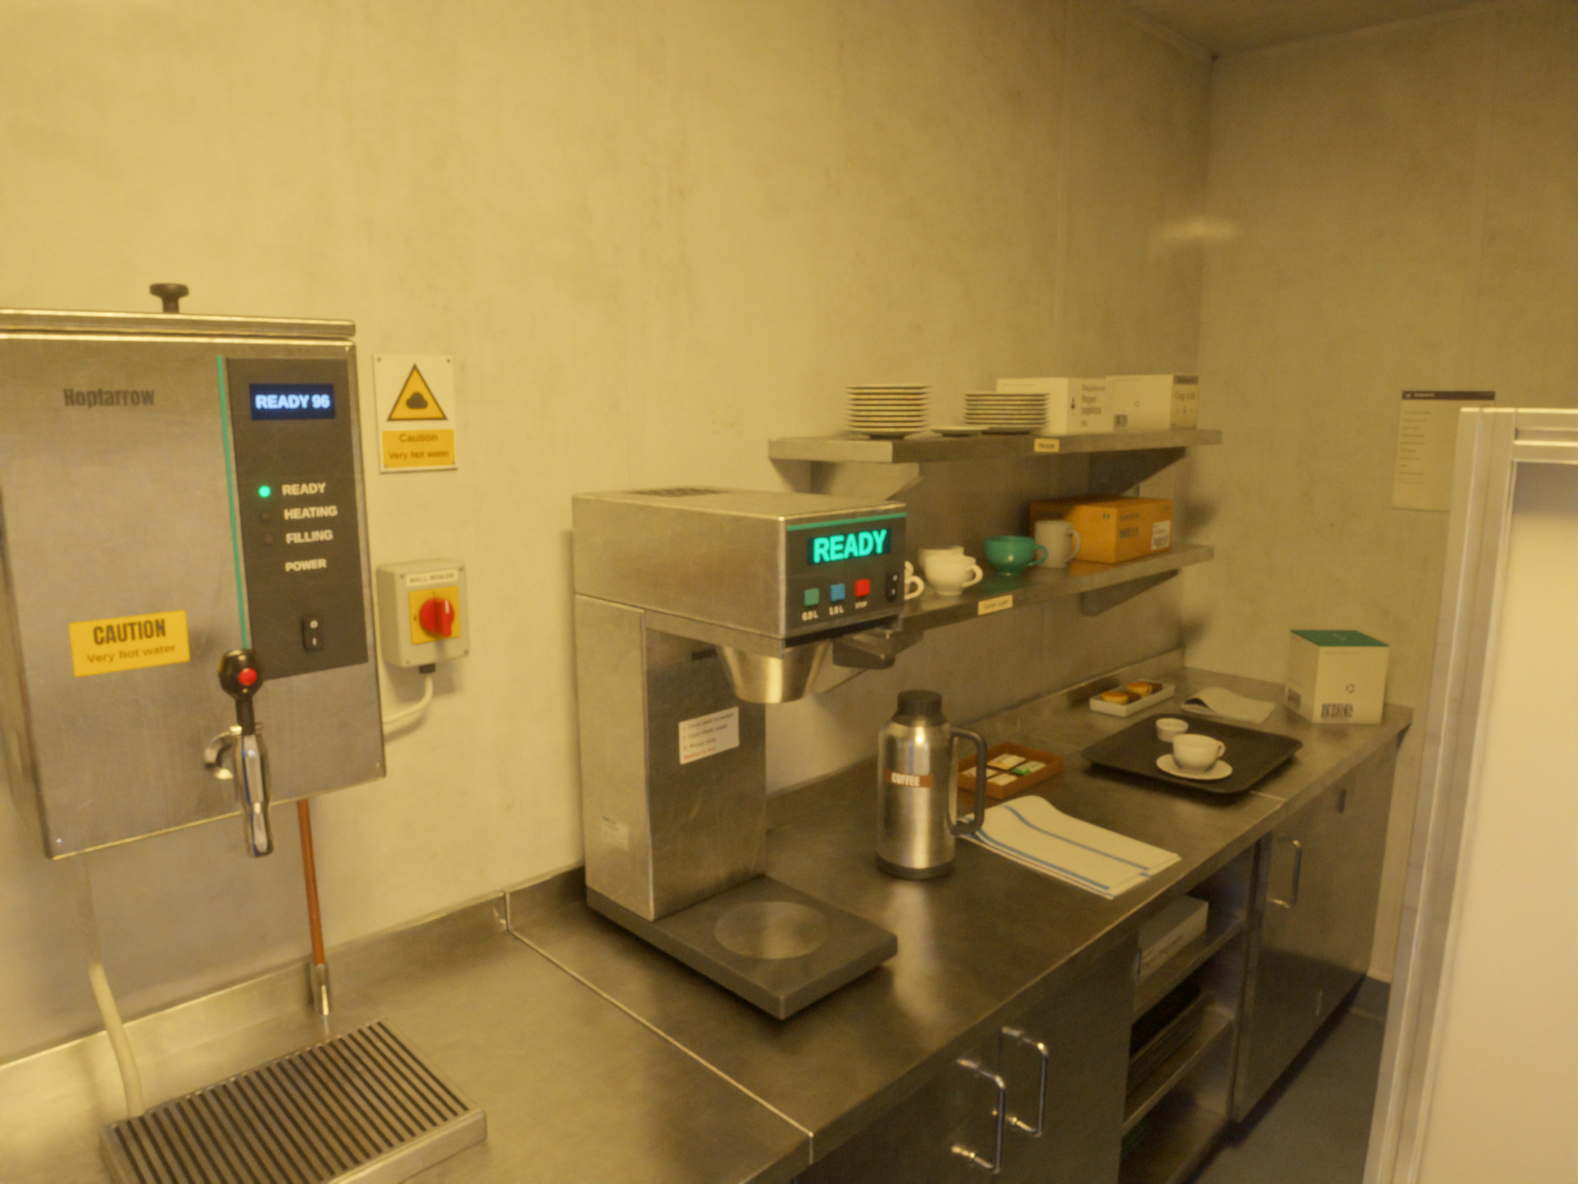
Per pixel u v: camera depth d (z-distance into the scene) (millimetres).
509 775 1539
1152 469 2471
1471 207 2411
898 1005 1348
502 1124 1118
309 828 1280
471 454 1431
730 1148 1083
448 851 1484
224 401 1005
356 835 1384
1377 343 2604
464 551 1443
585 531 1461
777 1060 1234
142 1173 982
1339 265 2643
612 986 1393
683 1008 1342
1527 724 840
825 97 1806
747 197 1713
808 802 1982
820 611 1238
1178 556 2380
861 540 1272
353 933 1397
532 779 1569
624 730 1455
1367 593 2700
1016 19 2159
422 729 1432
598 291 1538
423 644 1350
